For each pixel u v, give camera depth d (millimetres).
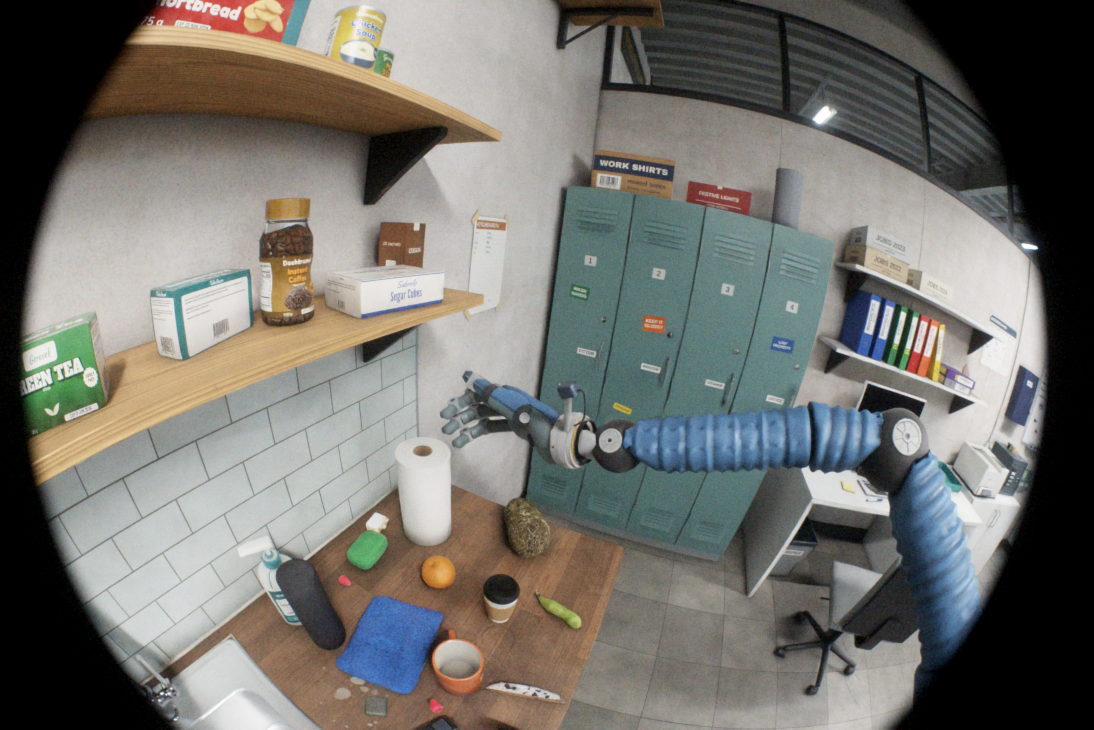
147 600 234
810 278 1227
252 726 261
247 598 454
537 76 1075
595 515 1955
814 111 2754
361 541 674
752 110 1462
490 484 1603
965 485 1031
